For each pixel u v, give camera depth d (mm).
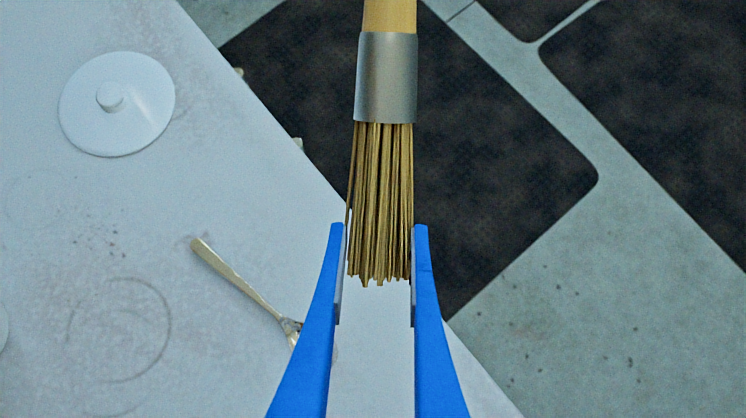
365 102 160
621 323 1298
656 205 1377
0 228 433
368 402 397
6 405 397
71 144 453
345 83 1462
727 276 1328
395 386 400
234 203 438
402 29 155
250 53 1487
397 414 395
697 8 1522
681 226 1362
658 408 1245
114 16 486
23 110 461
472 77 1466
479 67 1476
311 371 134
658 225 1363
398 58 155
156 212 437
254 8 1538
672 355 1277
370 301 417
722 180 1384
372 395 398
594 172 1398
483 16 1529
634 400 1250
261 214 436
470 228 1351
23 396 399
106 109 451
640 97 1448
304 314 414
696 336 1289
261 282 421
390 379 401
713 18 1513
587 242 1352
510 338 1289
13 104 463
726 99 1446
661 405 1247
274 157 449
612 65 1474
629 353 1279
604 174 1400
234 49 1491
